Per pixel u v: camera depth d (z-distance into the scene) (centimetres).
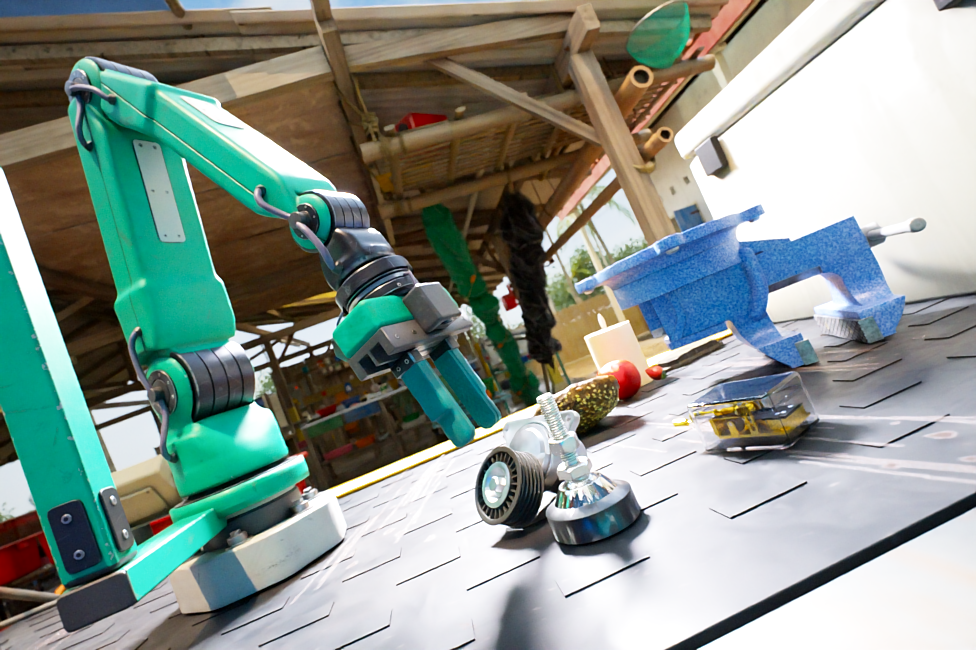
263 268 457.8
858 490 26.0
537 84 269.9
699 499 32.0
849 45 57.6
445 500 55.7
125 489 133.0
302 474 56.0
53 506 32.1
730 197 85.2
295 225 42.1
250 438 54.4
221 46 201.5
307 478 512.8
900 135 56.1
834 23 58.3
